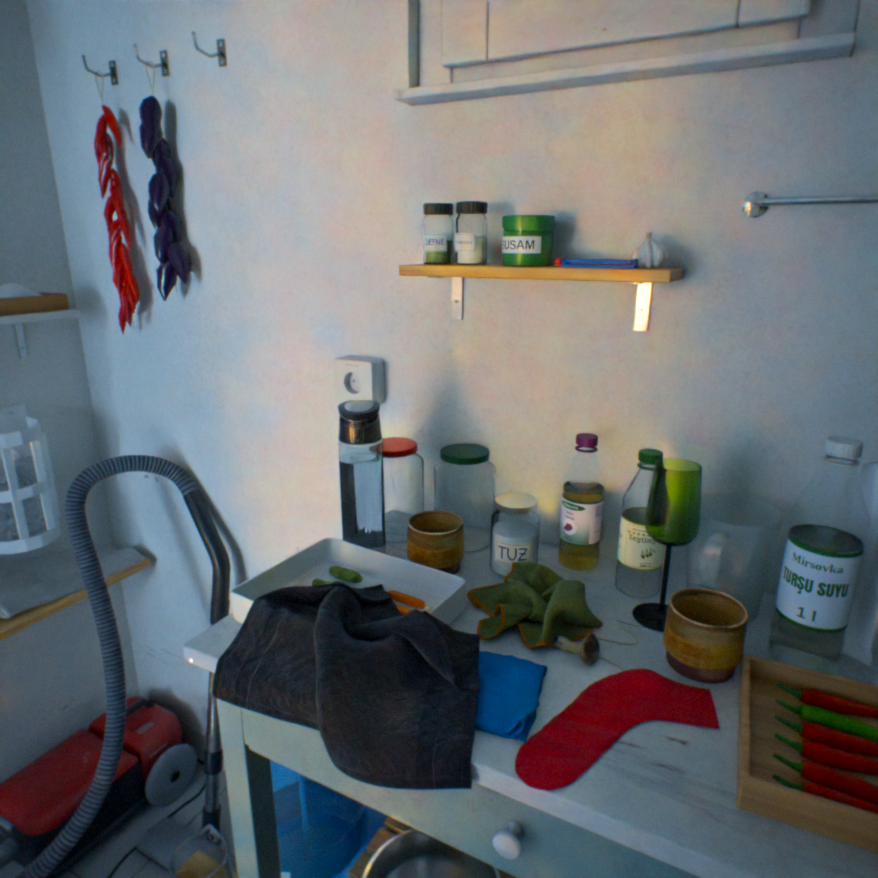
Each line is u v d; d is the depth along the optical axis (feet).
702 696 2.349
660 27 2.716
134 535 5.455
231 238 4.095
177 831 5.005
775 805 1.835
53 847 4.056
